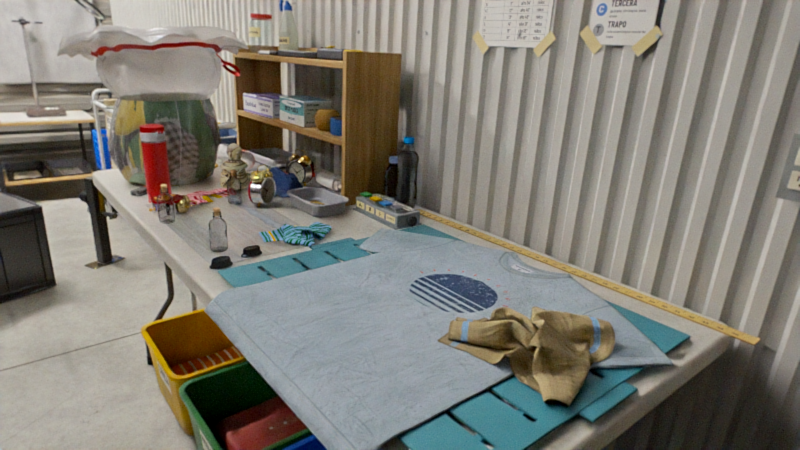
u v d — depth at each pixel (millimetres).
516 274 1118
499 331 828
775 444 988
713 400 1066
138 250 3080
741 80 920
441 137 1538
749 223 952
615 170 1136
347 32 1808
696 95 980
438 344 839
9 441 1607
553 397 705
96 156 3773
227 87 2728
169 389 1681
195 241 1253
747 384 1006
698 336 932
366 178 1607
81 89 4367
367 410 676
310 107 1729
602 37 1100
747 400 1016
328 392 710
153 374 1958
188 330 1910
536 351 767
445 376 758
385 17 1637
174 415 1751
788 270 925
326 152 2055
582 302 1007
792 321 925
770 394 971
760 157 917
